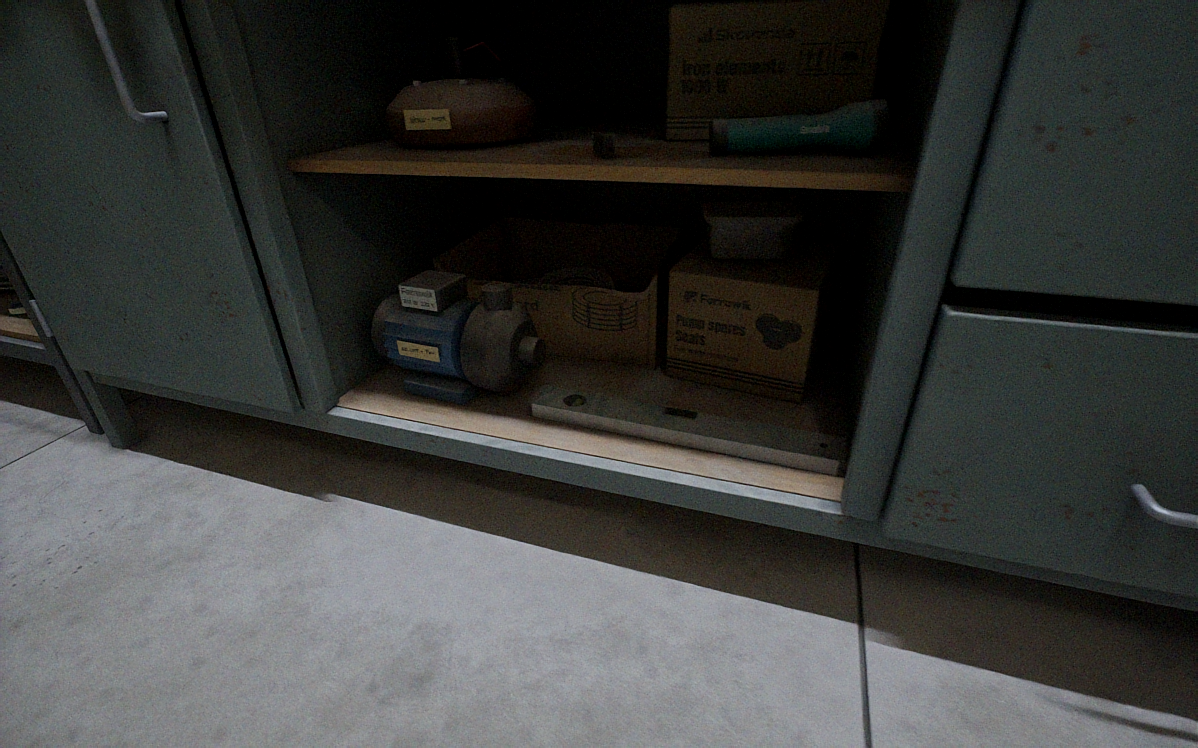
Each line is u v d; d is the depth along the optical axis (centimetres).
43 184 75.2
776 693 60.8
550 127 90.8
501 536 82.7
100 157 69.3
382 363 92.0
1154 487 45.7
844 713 58.6
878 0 61.1
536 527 84.1
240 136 63.0
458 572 76.9
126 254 75.9
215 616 71.6
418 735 58.0
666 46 92.6
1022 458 48.3
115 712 60.8
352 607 72.3
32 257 83.6
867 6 61.5
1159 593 51.9
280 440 105.9
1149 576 49.2
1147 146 36.5
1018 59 36.9
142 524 86.8
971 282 43.5
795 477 64.9
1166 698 58.5
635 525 83.8
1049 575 54.8
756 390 80.7
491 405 80.8
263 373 77.5
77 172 71.9
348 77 77.0
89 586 76.3
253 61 63.7
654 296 83.0
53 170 73.3
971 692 60.1
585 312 87.6
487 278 109.0
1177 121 35.4
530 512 87.0
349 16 75.7
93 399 99.9
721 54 66.8
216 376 81.5
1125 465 45.7
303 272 73.2
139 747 57.6
